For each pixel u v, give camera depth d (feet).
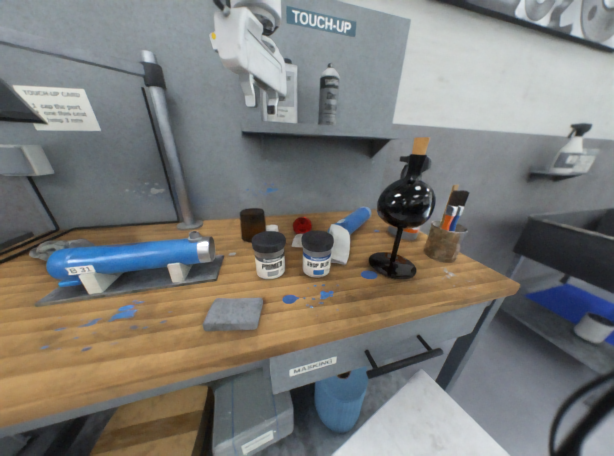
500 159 3.433
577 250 2.980
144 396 0.887
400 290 1.297
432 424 0.984
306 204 2.696
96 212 2.056
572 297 4.382
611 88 3.493
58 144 1.768
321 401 2.132
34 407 0.693
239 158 2.230
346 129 1.990
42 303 1.081
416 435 0.944
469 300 1.272
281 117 1.900
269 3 0.991
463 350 1.747
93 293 1.155
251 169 2.313
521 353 3.816
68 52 1.266
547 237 3.284
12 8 1.416
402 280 1.397
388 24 2.109
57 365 0.806
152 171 2.048
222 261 1.557
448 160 3.123
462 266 1.591
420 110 2.649
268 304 1.149
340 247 1.631
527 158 3.615
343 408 1.957
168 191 2.164
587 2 2.590
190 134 2.011
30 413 0.698
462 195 1.518
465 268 1.565
